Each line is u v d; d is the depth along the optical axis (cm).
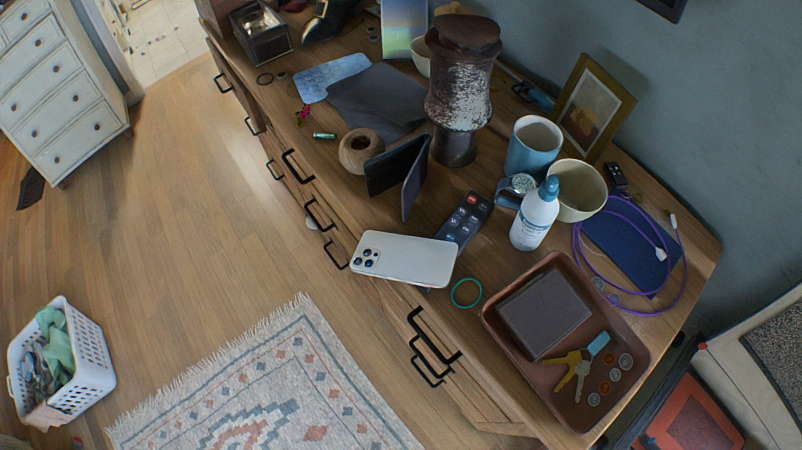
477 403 78.5
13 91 106.6
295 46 82.9
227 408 115.4
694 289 48.7
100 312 132.9
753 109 37.7
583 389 42.2
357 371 124.2
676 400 56.5
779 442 38.9
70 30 118.4
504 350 44.0
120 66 184.4
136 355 124.0
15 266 143.5
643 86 54.4
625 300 48.6
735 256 52.7
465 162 61.1
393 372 124.5
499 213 56.8
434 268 48.6
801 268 38.8
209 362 124.8
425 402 118.7
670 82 49.1
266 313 135.8
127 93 202.0
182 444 106.4
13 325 123.4
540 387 42.7
